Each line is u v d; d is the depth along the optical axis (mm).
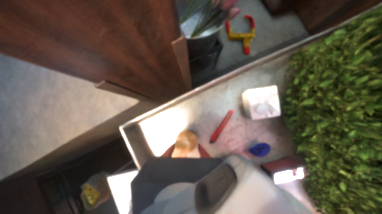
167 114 307
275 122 287
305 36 1114
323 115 176
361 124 129
